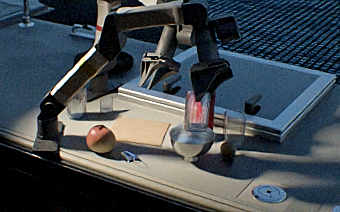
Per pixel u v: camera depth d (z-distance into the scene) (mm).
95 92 2285
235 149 1882
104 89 2290
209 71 1727
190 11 1730
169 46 1996
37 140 1936
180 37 1976
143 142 1968
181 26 1976
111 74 2473
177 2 1766
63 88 1876
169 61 1973
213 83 1799
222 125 2090
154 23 1772
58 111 1899
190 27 1955
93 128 1883
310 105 2219
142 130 2042
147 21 1772
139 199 1802
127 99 2247
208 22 1750
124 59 2586
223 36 1758
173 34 2002
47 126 1926
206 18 1786
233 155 1881
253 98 2136
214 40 1770
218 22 1749
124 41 1841
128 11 1771
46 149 1887
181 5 1733
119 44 1784
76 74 1857
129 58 2570
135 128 2052
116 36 1776
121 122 2088
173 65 1980
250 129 2043
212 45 1759
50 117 1901
